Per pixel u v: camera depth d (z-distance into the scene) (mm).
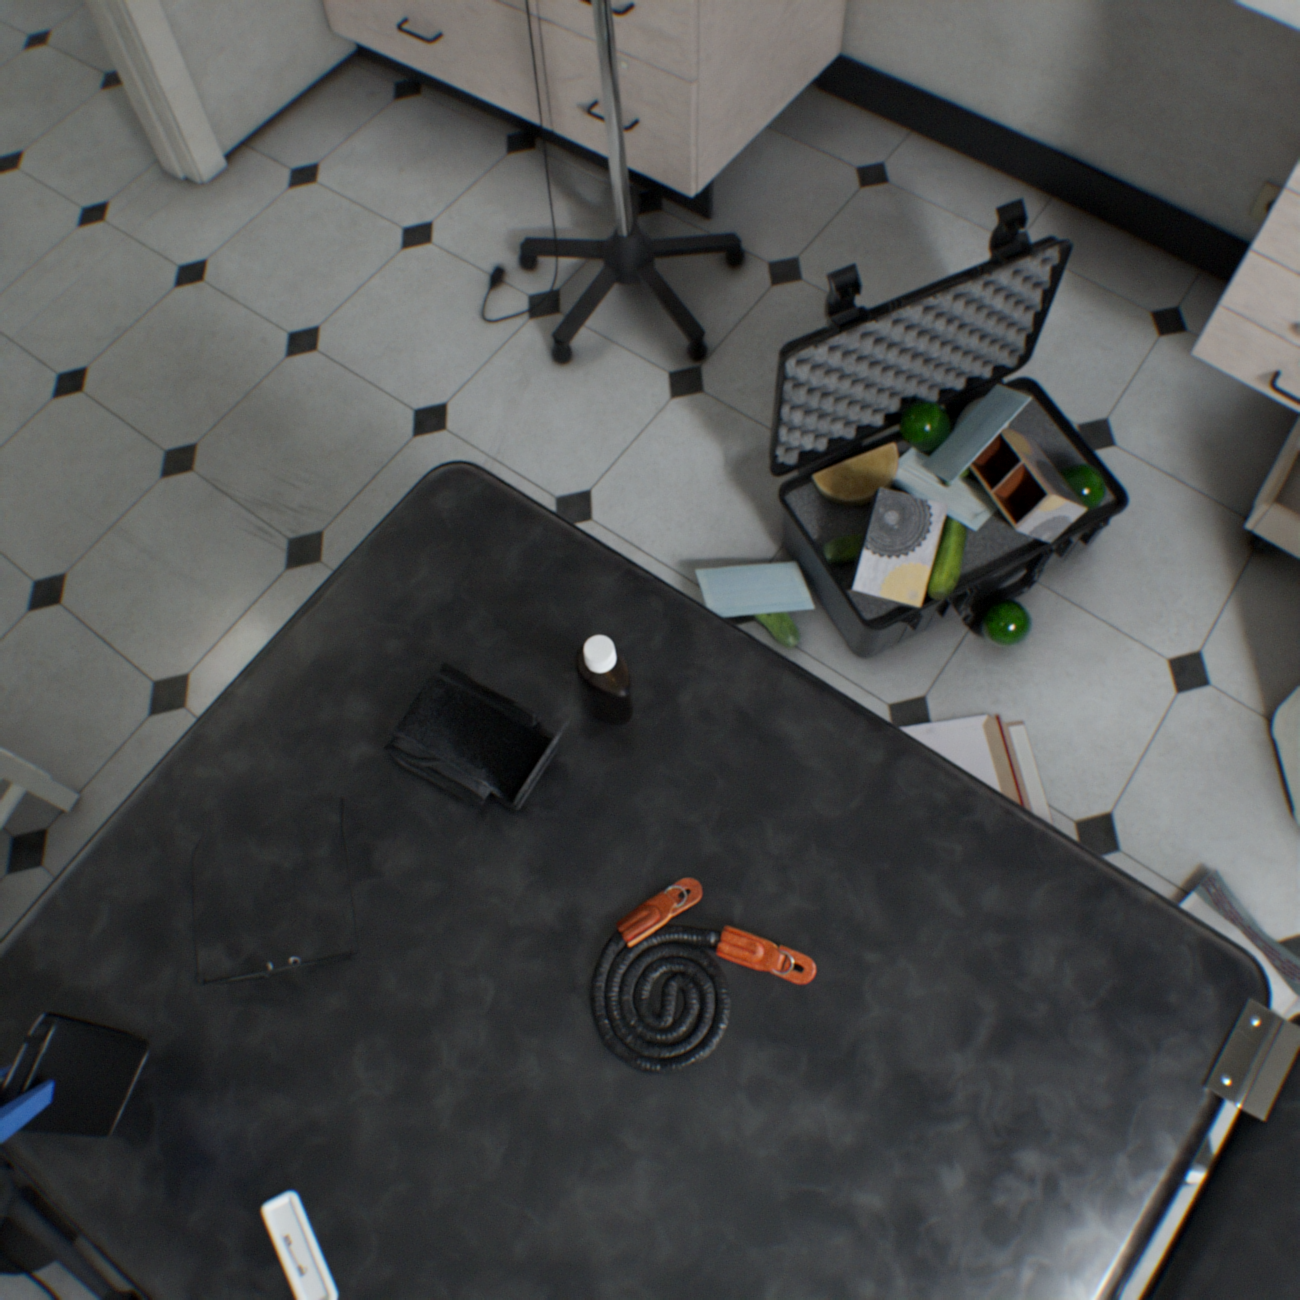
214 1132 853
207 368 2101
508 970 901
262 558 1915
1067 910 910
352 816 962
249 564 1911
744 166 2283
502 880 933
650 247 2046
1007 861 930
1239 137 1885
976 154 2260
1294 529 1727
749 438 1988
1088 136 2080
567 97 2093
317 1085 867
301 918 924
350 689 1014
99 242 2264
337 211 2268
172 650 1845
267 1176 838
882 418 1784
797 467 1774
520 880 933
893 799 956
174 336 2140
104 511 1970
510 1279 803
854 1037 871
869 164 2277
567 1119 851
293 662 1030
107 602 1889
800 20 2060
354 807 965
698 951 893
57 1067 755
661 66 1884
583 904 923
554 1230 817
